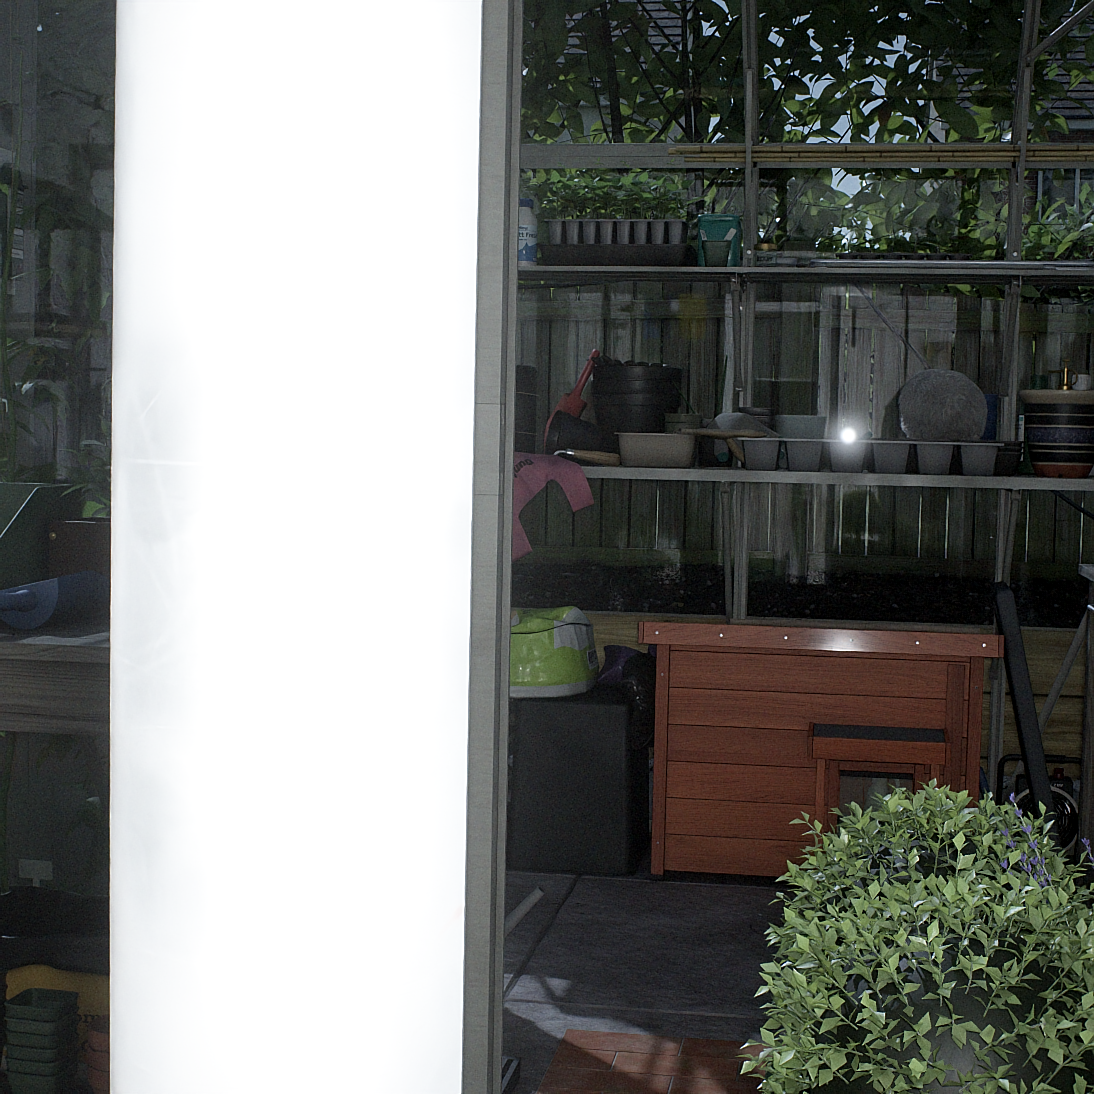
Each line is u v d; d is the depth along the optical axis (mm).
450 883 203
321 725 189
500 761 2546
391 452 191
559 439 4250
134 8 192
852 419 6286
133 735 195
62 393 2838
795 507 6288
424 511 194
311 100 184
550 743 4201
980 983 865
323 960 191
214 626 188
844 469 4056
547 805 4206
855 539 6309
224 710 189
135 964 196
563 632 4222
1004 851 1116
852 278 4323
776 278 4372
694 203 6652
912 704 4021
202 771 189
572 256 4327
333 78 185
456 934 205
